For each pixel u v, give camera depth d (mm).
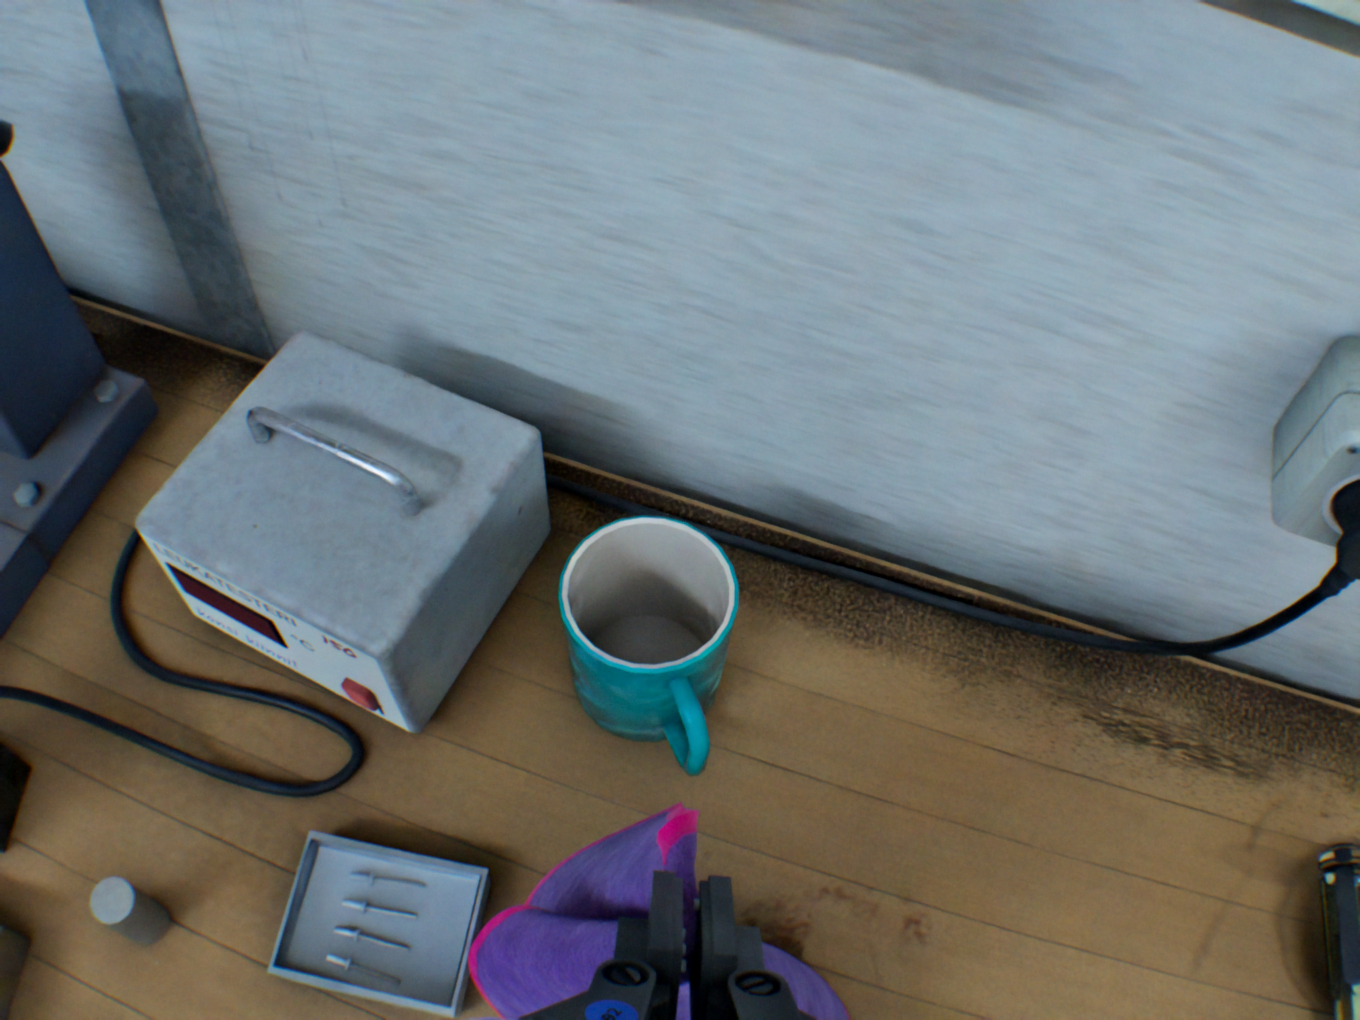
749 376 571
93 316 684
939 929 522
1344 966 499
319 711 547
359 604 476
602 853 374
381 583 483
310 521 497
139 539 592
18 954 452
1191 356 468
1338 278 411
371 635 468
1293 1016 506
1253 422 486
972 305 486
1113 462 537
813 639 607
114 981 460
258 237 603
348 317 638
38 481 570
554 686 576
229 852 504
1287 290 424
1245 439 496
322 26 466
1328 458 407
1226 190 398
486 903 507
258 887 497
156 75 514
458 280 580
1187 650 550
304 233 588
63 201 634
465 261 566
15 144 602
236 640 569
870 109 422
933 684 598
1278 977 518
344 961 474
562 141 482
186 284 664
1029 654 614
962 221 451
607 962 212
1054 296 467
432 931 493
